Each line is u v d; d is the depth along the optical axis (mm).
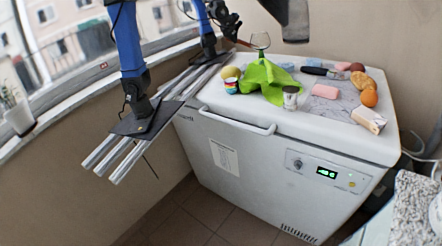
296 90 463
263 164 622
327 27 740
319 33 785
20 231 403
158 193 1123
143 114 505
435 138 493
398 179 226
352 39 688
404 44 512
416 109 594
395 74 614
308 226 670
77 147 658
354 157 373
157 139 1021
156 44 956
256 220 990
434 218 116
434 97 487
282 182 610
